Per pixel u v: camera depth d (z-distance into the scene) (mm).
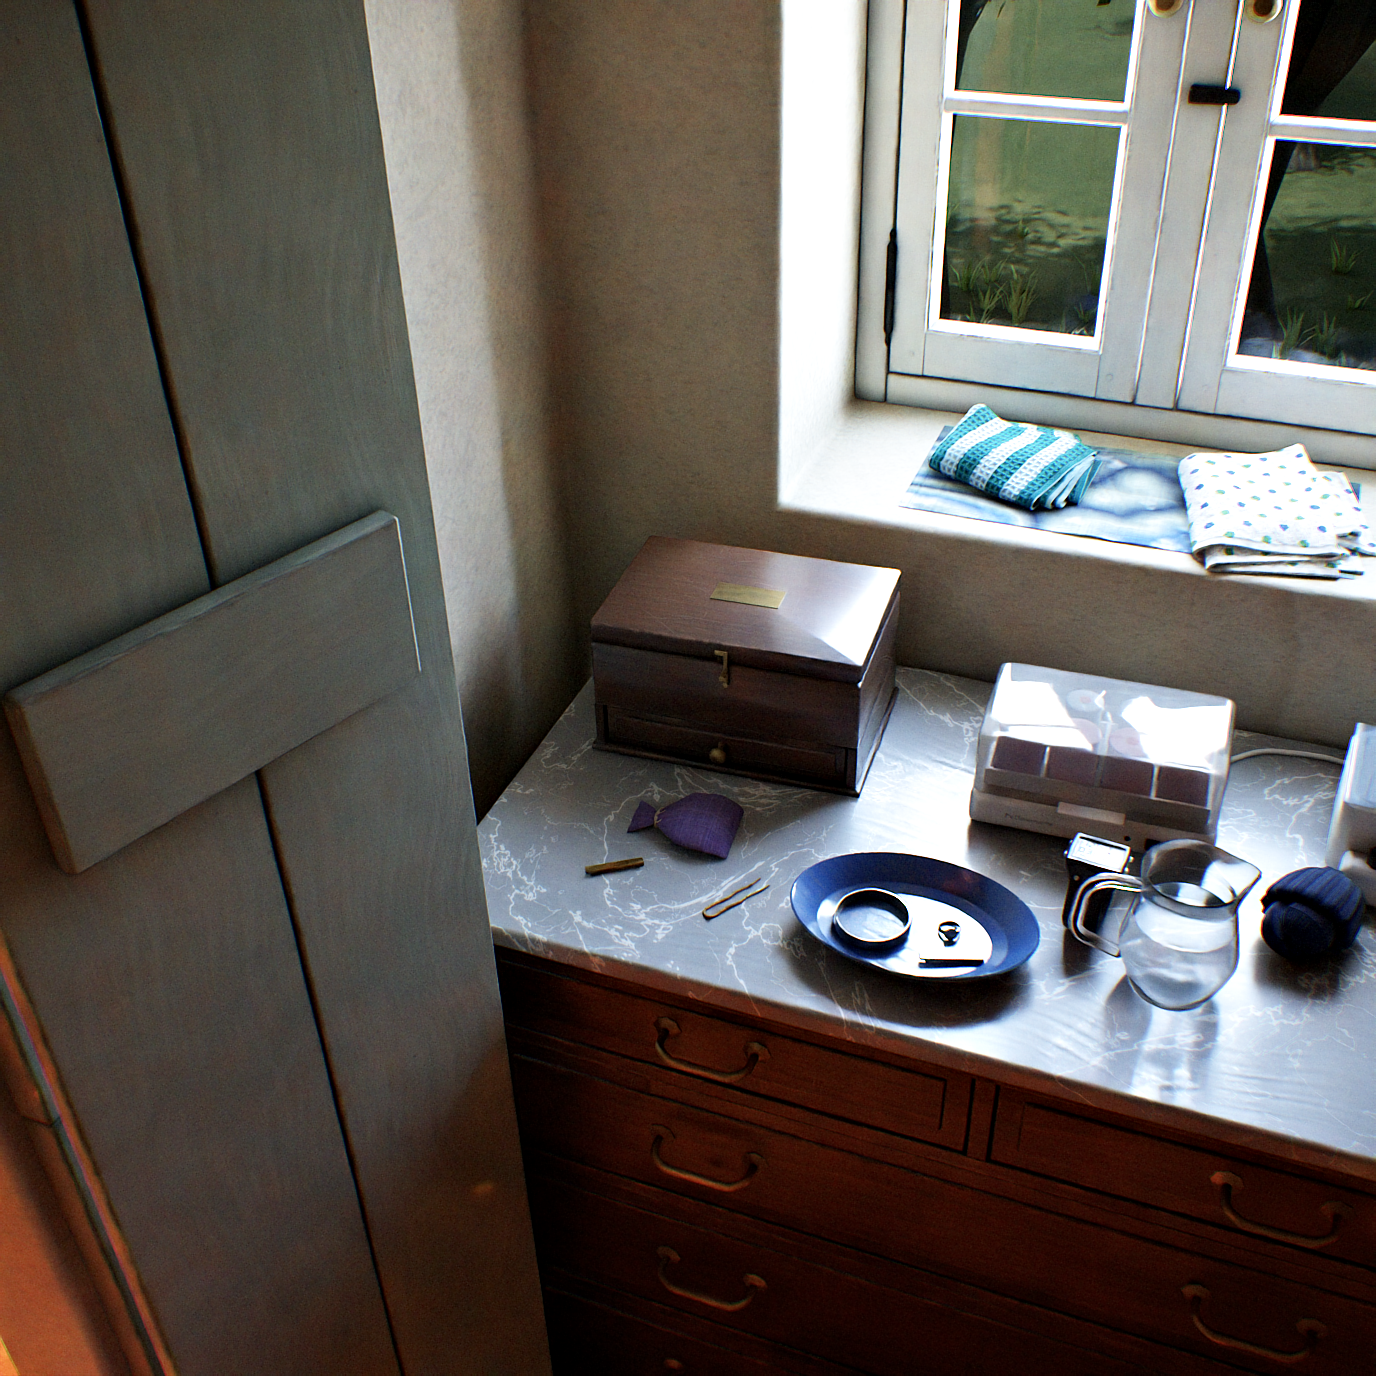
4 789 879
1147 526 1590
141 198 809
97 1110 1023
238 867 1040
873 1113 1357
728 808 1473
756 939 1348
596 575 1801
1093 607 1581
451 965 1260
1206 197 1588
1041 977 1301
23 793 889
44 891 926
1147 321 1682
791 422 1639
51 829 898
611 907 1387
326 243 908
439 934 1233
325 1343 1322
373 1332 1372
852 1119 1376
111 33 764
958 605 1640
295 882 1087
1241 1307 1315
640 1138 1502
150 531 890
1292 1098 1188
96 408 835
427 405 1413
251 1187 1172
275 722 990
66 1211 1127
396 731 1108
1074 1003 1275
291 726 1002
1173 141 1570
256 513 943
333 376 948
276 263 887
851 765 1486
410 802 1148
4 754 870
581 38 1450
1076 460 1649
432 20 1296
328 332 933
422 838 1174
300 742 1013
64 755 878
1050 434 1709
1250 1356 1350
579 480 1735
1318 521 1531
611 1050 1450
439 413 1437
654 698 1518
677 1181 1524
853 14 1568
